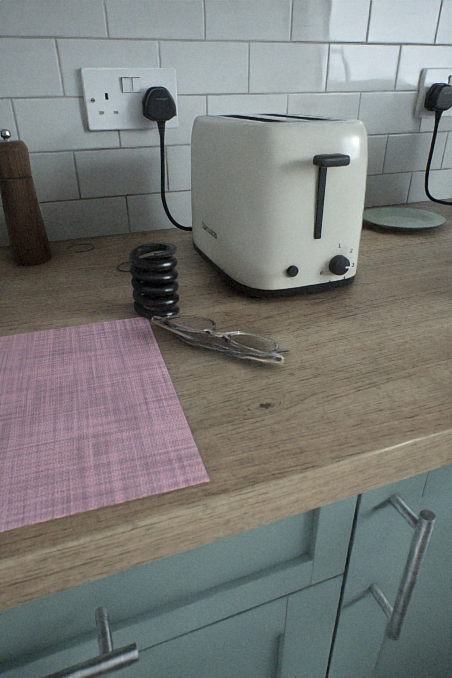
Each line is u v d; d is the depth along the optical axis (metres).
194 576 0.372
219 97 0.766
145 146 0.760
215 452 0.321
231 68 0.752
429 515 0.367
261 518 0.308
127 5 0.666
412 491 0.414
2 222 0.736
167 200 0.812
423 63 0.865
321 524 0.388
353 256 0.556
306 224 0.510
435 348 0.444
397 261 0.665
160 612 0.369
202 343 0.459
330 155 0.462
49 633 0.342
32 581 0.261
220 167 0.540
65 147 0.720
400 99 0.881
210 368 0.417
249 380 0.400
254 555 0.388
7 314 0.524
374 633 0.520
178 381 0.400
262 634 0.435
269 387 0.390
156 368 0.416
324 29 0.776
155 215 0.817
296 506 0.315
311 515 0.390
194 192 0.653
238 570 0.389
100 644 0.314
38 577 0.261
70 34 0.658
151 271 0.519
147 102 0.700
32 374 0.409
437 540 0.490
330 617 0.467
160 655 0.391
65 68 0.674
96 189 0.763
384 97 0.868
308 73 0.799
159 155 0.774
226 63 0.746
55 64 0.668
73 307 0.538
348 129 0.489
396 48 0.834
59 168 0.730
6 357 0.436
